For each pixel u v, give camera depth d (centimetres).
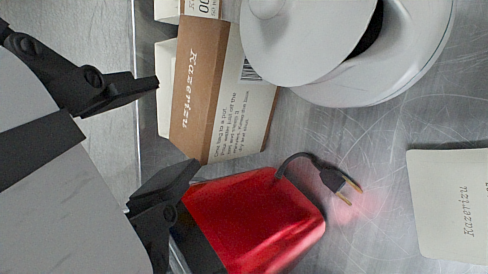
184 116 27.8
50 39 34.1
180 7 31.9
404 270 22.8
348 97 16.5
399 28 10.7
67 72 9.6
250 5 12.5
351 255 26.6
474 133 17.9
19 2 31.1
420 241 20.6
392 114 21.7
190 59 25.3
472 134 18.0
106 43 38.9
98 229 7.3
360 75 14.7
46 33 33.6
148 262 8.9
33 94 6.9
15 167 5.6
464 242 17.9
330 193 27.5
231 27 21.9
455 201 17.9
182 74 26.8
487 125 17.4
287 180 29.9
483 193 16.6
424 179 19.6
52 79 9.0
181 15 25.4
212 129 25.8
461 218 17.7
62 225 6.3
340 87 15.8
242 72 25.1
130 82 11.6
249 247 19.8
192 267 16.7
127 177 47.0
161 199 12.3
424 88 19.8
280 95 30.7
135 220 9.7
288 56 13.9
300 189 30.5
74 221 6.7
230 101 25.8
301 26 12.8
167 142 47.2
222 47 22.2
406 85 16.8
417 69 15.4
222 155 28.7
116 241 7.8
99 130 41.5
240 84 25.7
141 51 39.6
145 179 46.0
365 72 14.5
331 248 28.3
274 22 14.0
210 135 26.0
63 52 35.4
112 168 44.6
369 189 24.2
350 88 15.7
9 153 5.6
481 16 16.8
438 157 18.7
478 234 17.1
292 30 13.2
